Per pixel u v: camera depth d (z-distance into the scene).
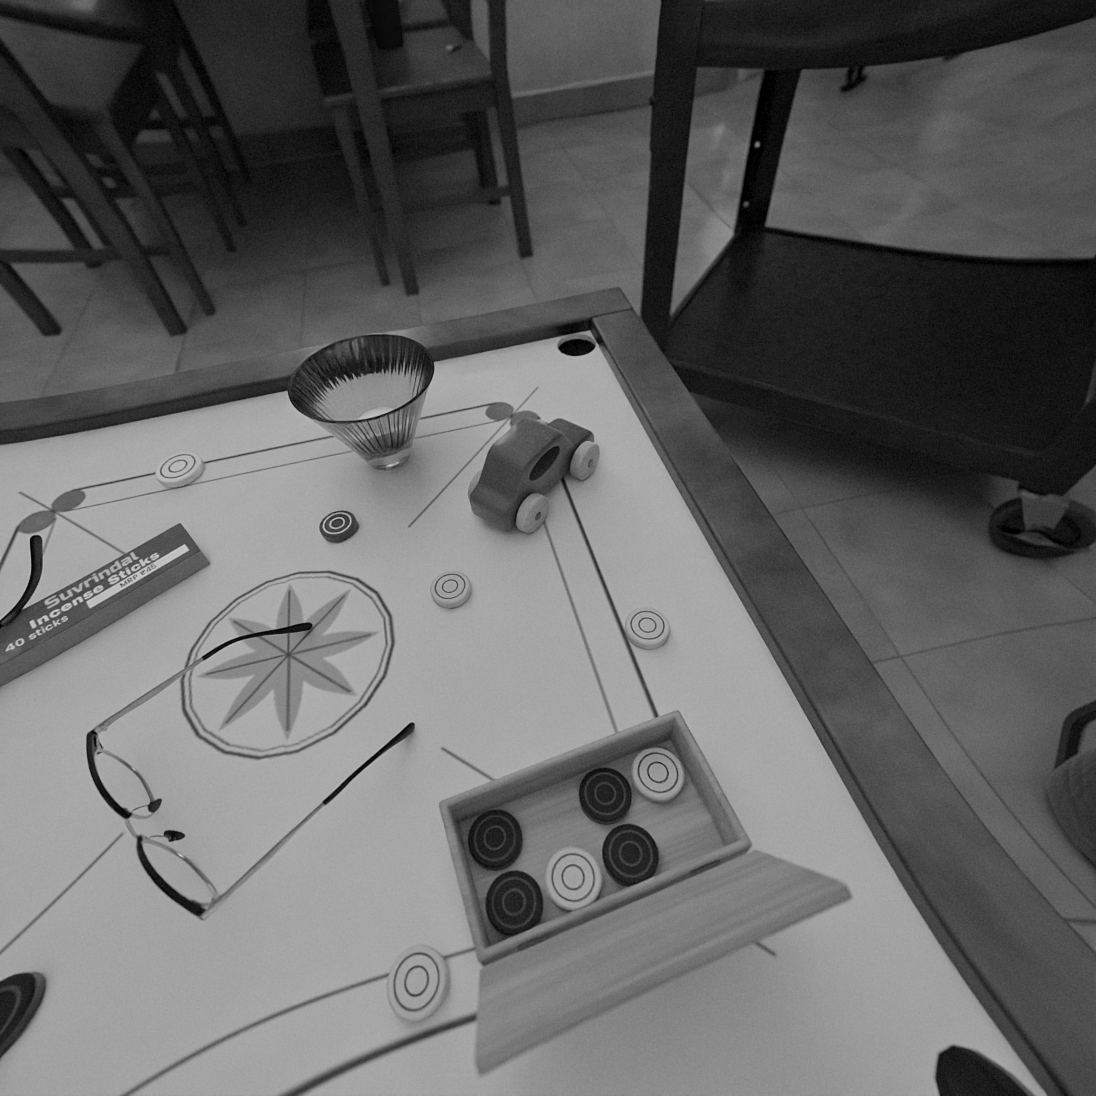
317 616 0.464
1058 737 0.849
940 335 1.106
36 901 0.359
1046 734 0.852
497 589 0.467
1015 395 0.992
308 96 2.307
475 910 0.307
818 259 1.300
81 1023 0.326
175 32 1.926
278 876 0.353
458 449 0.571
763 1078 0.290
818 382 1.049
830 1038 0.296
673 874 0.309
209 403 0.637
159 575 0.478
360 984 0.318
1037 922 0.309
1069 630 0.944
